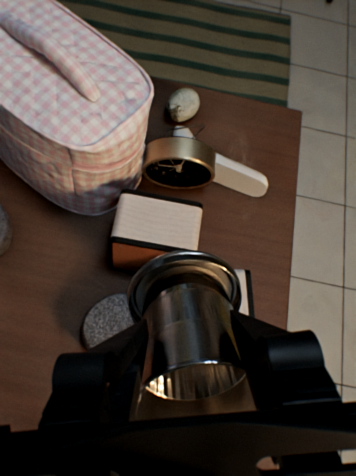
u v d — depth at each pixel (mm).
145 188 557
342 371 1243
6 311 475
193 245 435
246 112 628
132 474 118
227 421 113
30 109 401
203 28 1704
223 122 615
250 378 194
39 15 445
